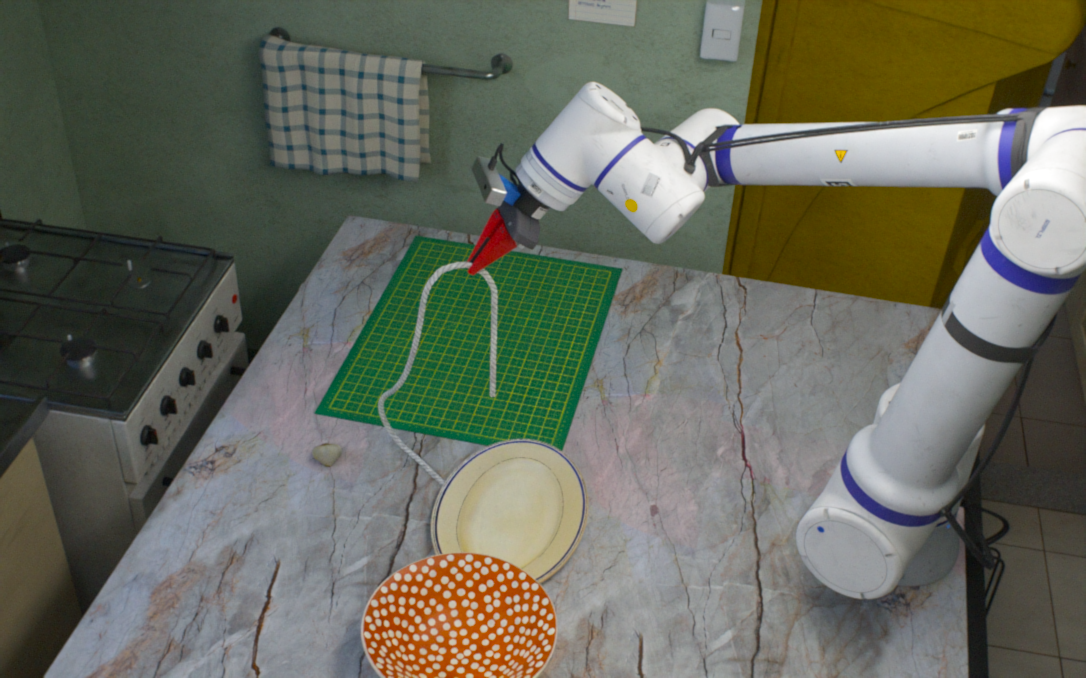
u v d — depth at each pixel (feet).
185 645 6.384
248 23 9.526
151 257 8.713
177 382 8.127
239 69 9.776
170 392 8.044
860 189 10.377
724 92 9.140
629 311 8.655
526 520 7.087
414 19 9.254
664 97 9.251
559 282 8.870
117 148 10.433
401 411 7.778
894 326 8.626
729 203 9.671
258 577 6.741
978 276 5.107
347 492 7.245
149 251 8.548
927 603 6.758
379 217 10.353
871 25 9.552
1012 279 4.979
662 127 9.397
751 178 6.101
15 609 7.540
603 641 6.492
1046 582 10.207
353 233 9.270
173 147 10.323
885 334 8.554
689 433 7.727
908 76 9.605
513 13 9.082
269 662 6.322
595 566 6.879
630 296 8.788
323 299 8.643
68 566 8.112
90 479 7.843
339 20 9.371
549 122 9.547
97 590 8.501
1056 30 8.819
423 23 9.259
